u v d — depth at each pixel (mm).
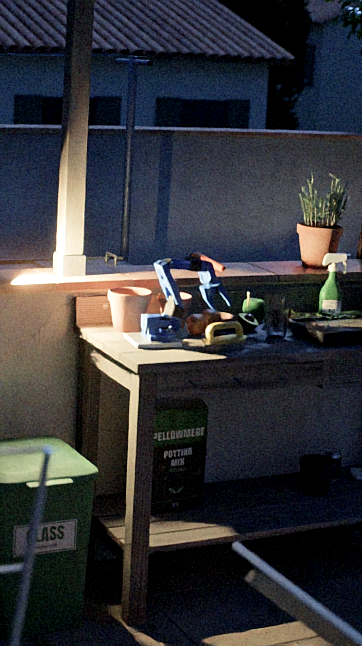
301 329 3957
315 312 4384
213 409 4330
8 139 7203
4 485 3479
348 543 4506
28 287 3911
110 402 4148
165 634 3731
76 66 3908
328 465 4318
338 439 4596
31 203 7352
